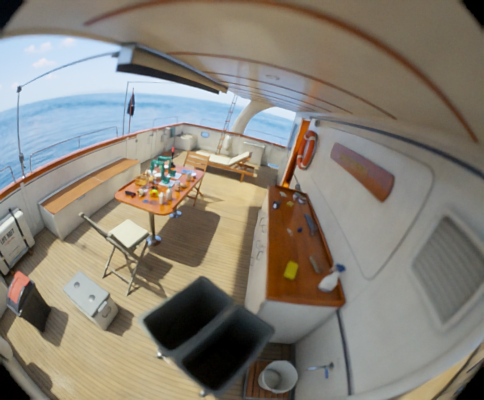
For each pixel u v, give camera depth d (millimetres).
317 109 2336
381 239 846
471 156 287
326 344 926
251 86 1949
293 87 1297
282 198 2228
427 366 176
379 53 280
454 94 180
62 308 941
